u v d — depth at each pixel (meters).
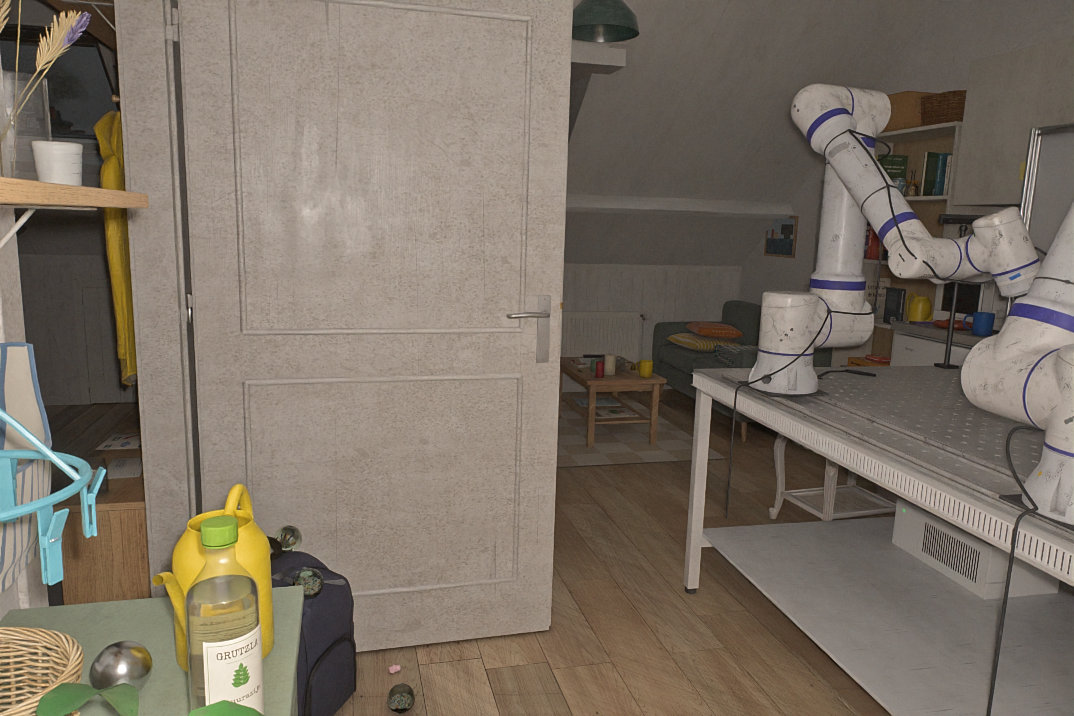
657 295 6.115
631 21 3.102
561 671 2.281
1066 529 1.278
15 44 3.738
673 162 5.015
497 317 2.266
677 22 4.045
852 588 2.362
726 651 2.416
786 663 2.359
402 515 2.296
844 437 1.850
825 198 2.250
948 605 2.272
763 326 2.242
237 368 2.099
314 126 2.042
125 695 0.618
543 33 2.156
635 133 4.734
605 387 4.514
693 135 4.816
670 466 4.260
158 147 1.980
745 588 2.842
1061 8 3.451
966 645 2.053
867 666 1.940
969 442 1.840
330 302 2.133
